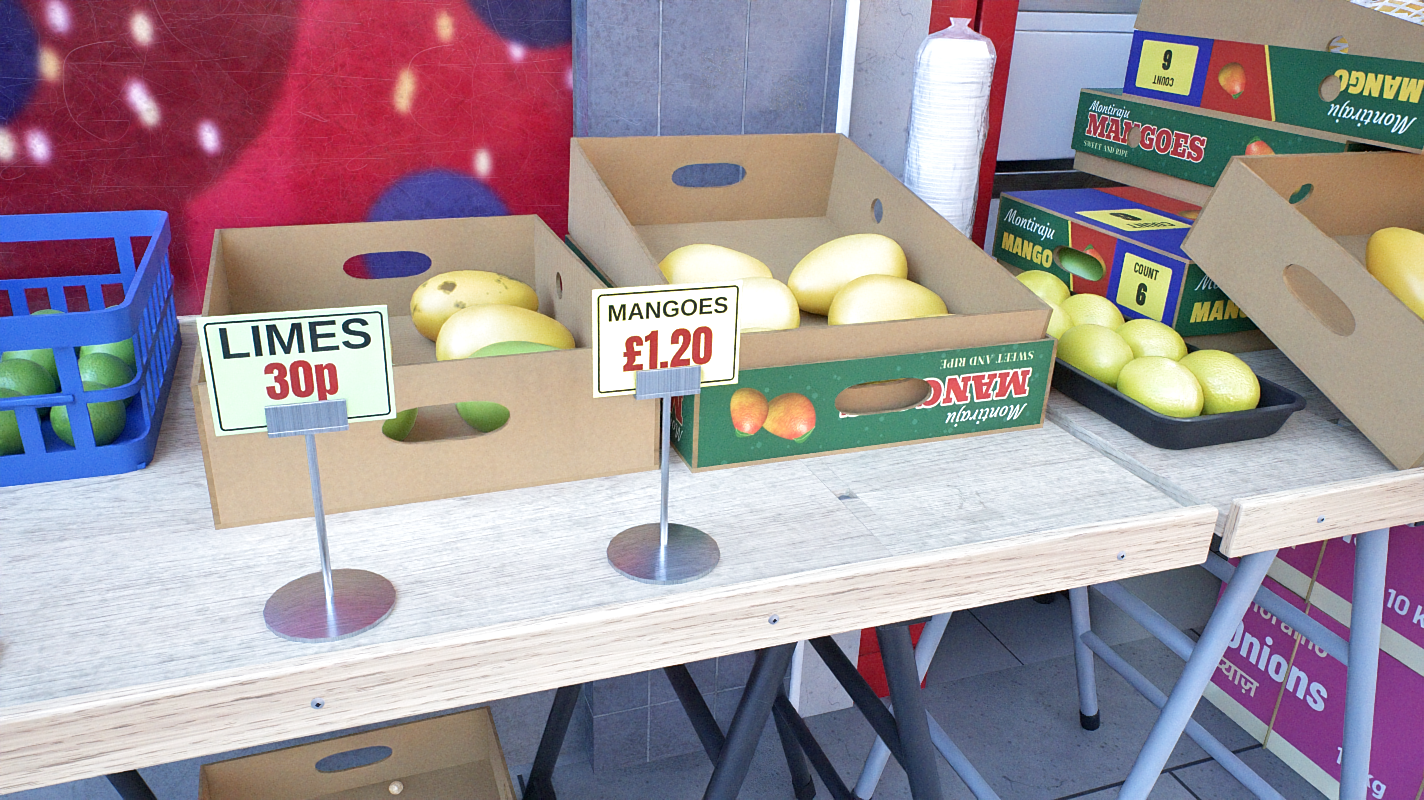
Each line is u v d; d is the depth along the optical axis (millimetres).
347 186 1129
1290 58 1097
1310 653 1515
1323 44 1065
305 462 686
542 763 1209
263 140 1083
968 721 1639
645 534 686
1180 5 1232
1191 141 1232
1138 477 835
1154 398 860
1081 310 1026
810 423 802
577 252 1056
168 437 803
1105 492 781
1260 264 931
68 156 1029
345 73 1085
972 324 828
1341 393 869
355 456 697
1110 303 1028
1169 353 942
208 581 627
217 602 608
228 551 659
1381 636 1403
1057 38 1473
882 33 1242
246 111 1067
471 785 1234
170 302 947
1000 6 1292
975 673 1750
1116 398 867
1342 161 995
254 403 548
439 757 1250
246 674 528
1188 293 1018
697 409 763
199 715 525
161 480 740
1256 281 937
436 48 1106
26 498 709
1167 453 848
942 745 1294
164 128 1048
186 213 1085
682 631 610
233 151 1077
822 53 1205
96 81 1013
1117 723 1648
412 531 690
